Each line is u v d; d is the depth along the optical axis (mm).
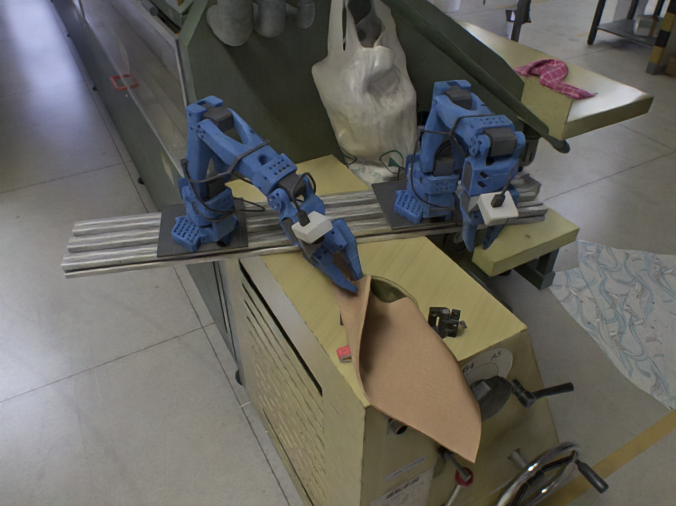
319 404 855
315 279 856
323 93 1025
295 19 878
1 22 4772
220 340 1773
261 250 896
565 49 4097
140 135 1887
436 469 908
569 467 1073
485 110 697
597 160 2722
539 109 1351
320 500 1085
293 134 1104
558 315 1857
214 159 776
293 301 816
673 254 2120
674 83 3555
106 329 1812
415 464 849
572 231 1733
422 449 830
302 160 1153
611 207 2384
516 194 673
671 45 3587
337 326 775
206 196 788
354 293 741
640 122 3076
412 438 789
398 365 683
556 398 1586
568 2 5226
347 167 1226
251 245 885
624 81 3579
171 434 1497
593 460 1428
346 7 916
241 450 1458
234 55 950
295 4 952
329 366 745
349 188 1070
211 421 1530
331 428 836
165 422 1527
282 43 982
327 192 1059
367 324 751
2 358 1712
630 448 1454
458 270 872
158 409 1562
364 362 690
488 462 1024
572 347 1742
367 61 971
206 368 1681
